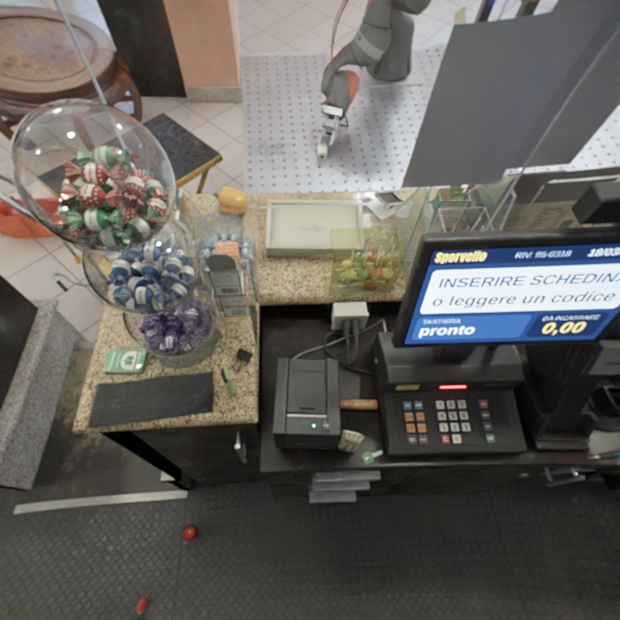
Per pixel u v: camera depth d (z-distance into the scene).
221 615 1.482
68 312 2.270
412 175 0.847
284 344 1.067
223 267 0.678
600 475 1.651
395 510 1.652
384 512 1.647
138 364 0.913
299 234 1.112
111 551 1.577
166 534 1.603
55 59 2.632
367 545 1.590
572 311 0.669
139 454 1.082
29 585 1.538
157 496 1.668
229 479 1.527
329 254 1.084
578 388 0.862
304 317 1.111
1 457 1.497
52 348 1.830
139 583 1.528
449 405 0.920
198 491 1.679
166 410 0.869
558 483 1.057
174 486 1.688
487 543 1.604
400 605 1.502
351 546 1.587
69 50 2.688
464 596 1.522
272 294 1.031
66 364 1.937
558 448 0.924
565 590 1.549
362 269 0.974
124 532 1.607
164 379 0.903
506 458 0.929
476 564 1.569
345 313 1.023
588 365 0.768
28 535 1.610
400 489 1.439
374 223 1.159
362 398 0.994
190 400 0.880
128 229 0.559
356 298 1.042
